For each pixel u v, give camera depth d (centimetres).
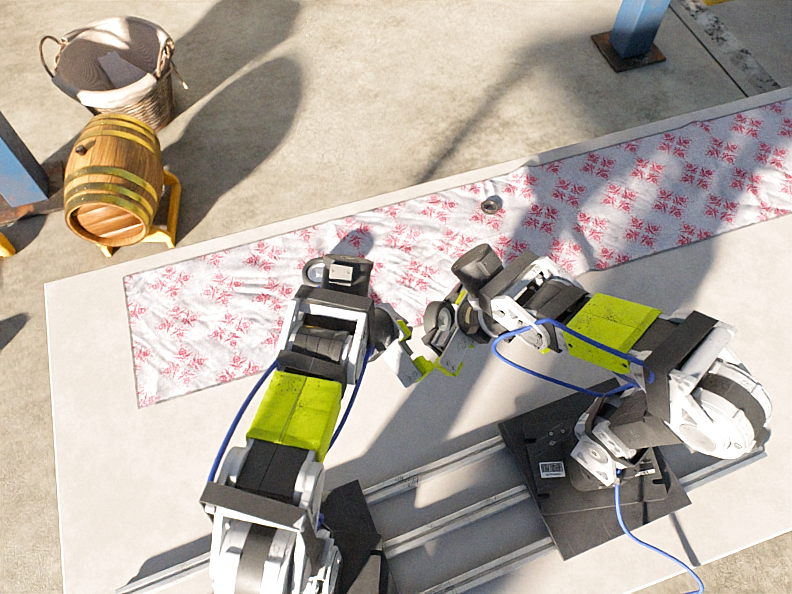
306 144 226.2
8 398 178.8
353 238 113.6
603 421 76.9
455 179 120.4
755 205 117.0
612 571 86.1
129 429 96.3
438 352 87.3
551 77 242.9
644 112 233.5
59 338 104.0
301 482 50.4
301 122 231.6
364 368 66.7
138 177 183.0
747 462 91.4
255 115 233.5
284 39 254.4
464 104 235.9
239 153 224.2
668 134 125.9
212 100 237.4
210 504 48.6
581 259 109.5
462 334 85.1
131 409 97.8
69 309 106.7
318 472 51.3
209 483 49.5
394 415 97.2
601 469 80.5
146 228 187.0
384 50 250.9
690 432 60.1
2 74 244.8
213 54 250.1
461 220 115.5
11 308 193.3
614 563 86.6
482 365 101.3
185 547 87.8
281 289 108.3
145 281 109.3
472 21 259.5
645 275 109.6
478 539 88.2
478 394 98.9
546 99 237.1
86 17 261.7
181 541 88.2
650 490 88.0
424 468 91.1
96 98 202.5
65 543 88.1
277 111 234.4
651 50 248.6
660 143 124.7
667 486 89.2
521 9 263.3
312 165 221.3
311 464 51.9
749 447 58.4
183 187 216.6
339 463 93.6
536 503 88.1
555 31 256.3
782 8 263.0
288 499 50.4
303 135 228.4
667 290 108.1
